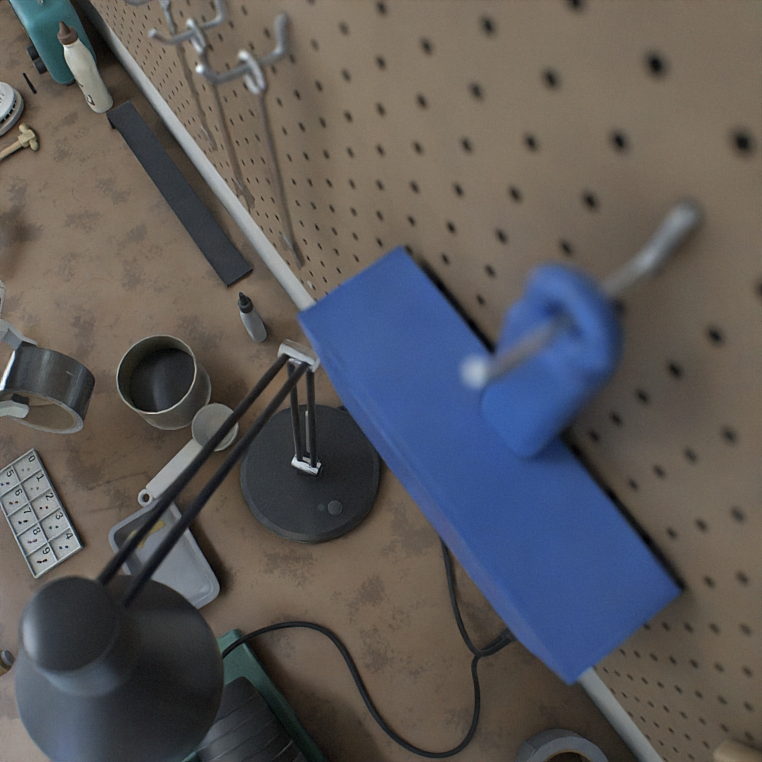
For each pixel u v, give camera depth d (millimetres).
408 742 636
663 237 142
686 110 120
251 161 486
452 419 266
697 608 248
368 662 668
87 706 288
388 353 277
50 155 924
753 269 129
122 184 900
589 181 163
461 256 261
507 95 170
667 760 433
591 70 137
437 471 259
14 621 670
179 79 546
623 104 135
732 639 233
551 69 148
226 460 398
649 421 205
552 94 154
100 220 876
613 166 151
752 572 195
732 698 263
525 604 240
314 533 703
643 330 180
